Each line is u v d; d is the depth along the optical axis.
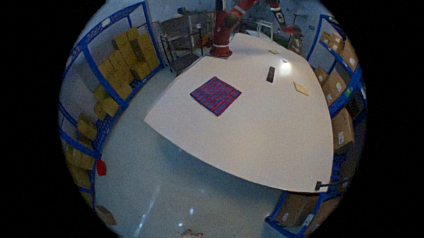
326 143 0.317
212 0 3.055
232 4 3.024
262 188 0.862
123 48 1.160
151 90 1.752
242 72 0.628
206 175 1.001
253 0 0.352
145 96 1.677
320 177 0.219
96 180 0.579
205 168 1.046
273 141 0.381
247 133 0.409
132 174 0.925
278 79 0.601
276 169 0.315
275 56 0.819
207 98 0.498
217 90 0.529
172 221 0.620
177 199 0.824
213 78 0.570
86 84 0.744
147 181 0.909
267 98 0.507
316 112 0.445
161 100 0.520
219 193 0.880
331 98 0.469
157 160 1.080
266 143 0.380
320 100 0.505
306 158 0.310
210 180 0.969
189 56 1.830
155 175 0.970
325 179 0.192
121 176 0.863
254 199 0.796
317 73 0.754
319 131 0.371
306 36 1.521
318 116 0.427
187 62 1.693
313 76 0.698
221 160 0.356
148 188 0.856
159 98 0.533
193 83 0.578
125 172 0.917
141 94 1.719
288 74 0.648
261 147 0.373
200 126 0.434
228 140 0.398
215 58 0.735
